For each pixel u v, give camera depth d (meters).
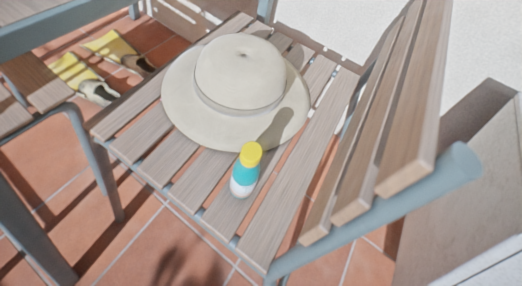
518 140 0.514
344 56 0.943
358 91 0.757
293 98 0.638
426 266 0.598
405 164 0.202
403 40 0.466
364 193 0.243
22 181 0.806
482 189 0.541
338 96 0.691
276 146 0.561
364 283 0.782
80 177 0.841
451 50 0.761
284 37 0.811
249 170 0.434
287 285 0.747
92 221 0.769
